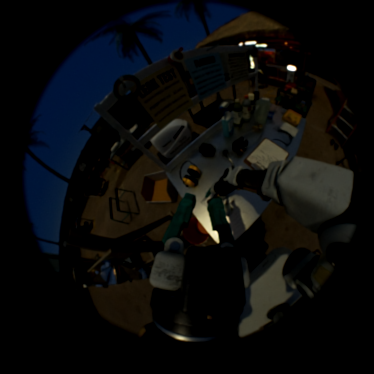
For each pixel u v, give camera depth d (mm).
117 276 235
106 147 3450
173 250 60
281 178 77
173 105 420
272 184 95
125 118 3173
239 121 644
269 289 90
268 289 92
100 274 159
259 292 99
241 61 362
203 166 649
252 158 532
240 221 412
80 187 3119
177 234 75
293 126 484
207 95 481
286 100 578
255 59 375
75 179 2710
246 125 675
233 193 494
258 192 139
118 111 2760
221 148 662
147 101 330
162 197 1619
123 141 2023
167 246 62
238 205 454
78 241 156
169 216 1324
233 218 433
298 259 100
